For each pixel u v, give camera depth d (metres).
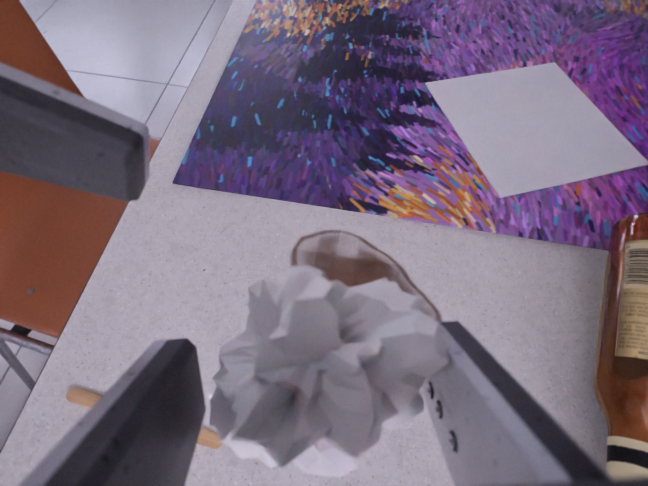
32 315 0.623
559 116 0.449
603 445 0.282
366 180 0.393
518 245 0.365
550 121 0.444
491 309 0.332
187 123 0.428
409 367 0.077
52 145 0.089
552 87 0.475
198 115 0.434
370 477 0.266
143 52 1.694
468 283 0.343
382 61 0.491
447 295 0.336
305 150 0.410
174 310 0.320
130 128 0.090
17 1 0.648
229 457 0.269
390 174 0.398
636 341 0.270
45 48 0.702
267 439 0.073
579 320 0.330
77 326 0.310
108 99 1.538
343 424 0.072
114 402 0.069
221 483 0.261
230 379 0.089
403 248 0.358
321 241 0.359
